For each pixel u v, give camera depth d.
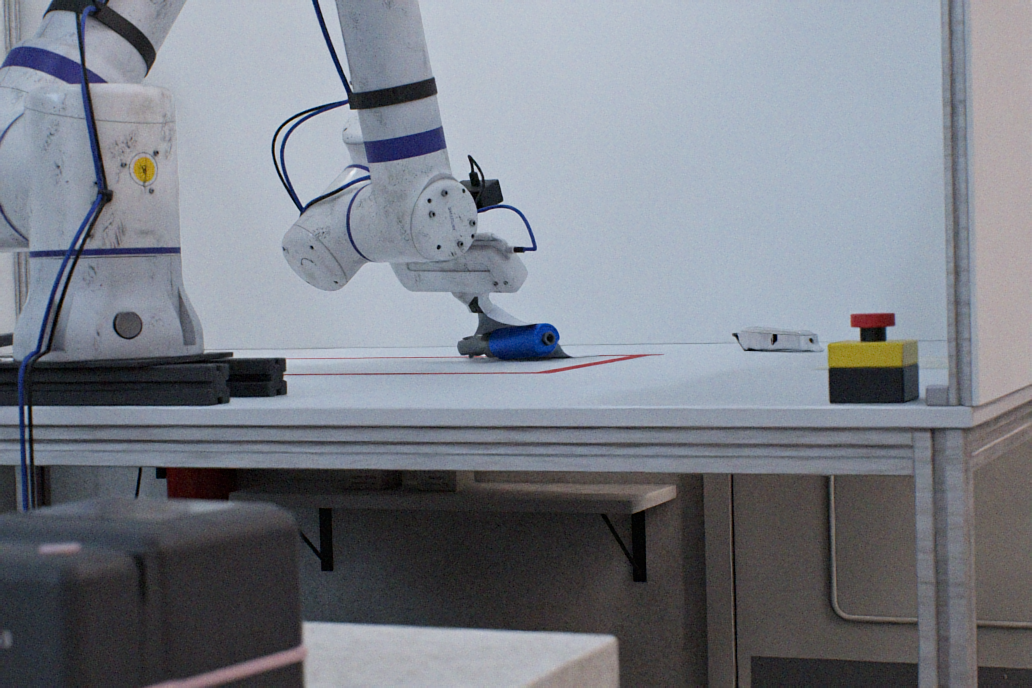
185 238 3.581
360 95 2.505
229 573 0.869
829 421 1.840
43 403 2.168
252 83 3.518
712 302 3.229
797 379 2.249
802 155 3.164
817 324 3.168
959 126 1.785
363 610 3.845
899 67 3.102
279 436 2.062
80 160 2.143
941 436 1.823
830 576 3.499
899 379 1.851
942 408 1.801
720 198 3.216
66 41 2.342
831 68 3.141
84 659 0.797
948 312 1.796
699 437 1.897
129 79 2.380
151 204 2.171
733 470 1.886
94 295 2.145
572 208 3.310
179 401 2.106
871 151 3.124
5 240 2.294
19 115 2.259
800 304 3.176
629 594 3.644
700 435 1.896
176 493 3.805
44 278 2.167
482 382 2.366
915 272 3.107
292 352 3.362
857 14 3.122
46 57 2.320
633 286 3.277
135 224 2.159
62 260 2.153
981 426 1.888
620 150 3.275
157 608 0.834
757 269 3.199
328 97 3.465
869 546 3.475
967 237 1.787
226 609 0.867
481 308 2.852
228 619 0.869
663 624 3.623
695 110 3.225
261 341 3.534
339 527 3.856
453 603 3.775
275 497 3.642
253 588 0.883
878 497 3.465
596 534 3.663
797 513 3.519
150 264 2.170
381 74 2.485
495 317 2.850
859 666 3.490
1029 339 2.049
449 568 3.774
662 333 3.262
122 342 2.135
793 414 1.852
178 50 3.569
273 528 0.897
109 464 2.138
